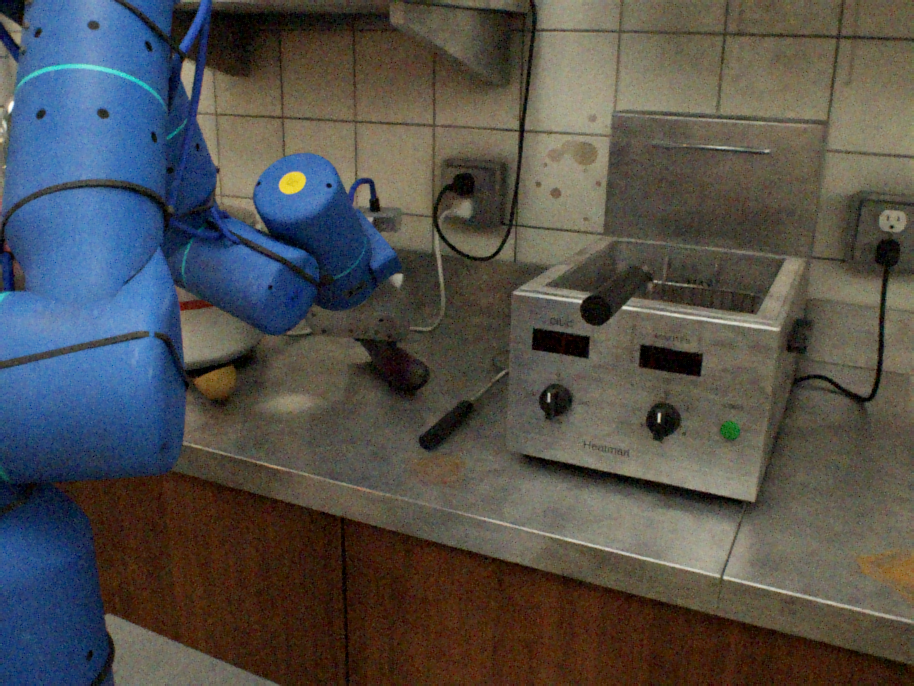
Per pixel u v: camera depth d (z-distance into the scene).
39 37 0.590
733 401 0.827
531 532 0.821
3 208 0.560
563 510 0.857
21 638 0.543
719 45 1.226
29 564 0.539
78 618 0.575
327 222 0.962
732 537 0.813
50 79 0.574
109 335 0.509
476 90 1.399
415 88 1.443
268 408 1.082
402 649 0.974
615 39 1.285
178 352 0.580
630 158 1.124
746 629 0.788
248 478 0.959
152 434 0.514
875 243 1.173
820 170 1.033
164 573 1.113
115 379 0.502
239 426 1.032
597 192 1.362
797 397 1.147
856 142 1.186
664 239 1.134
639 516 0.848
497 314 1.483
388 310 1.125
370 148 1.510
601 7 1.280
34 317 0.510
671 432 0.846
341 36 1.473
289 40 1.518
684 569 0.764
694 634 0.812
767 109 1.223
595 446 0.902
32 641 0.548
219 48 1.493
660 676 0.841
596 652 0.864
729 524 0.835
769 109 1.222
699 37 1.234
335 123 1.525
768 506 0.869
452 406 1.101
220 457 0.968
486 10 1.254
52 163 0.551
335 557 0.978
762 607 0.743
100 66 0.584
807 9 1.165
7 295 0.529
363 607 0.981
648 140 1.107
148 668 0.845
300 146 1.569
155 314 0.527
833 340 1.266
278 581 1.027
